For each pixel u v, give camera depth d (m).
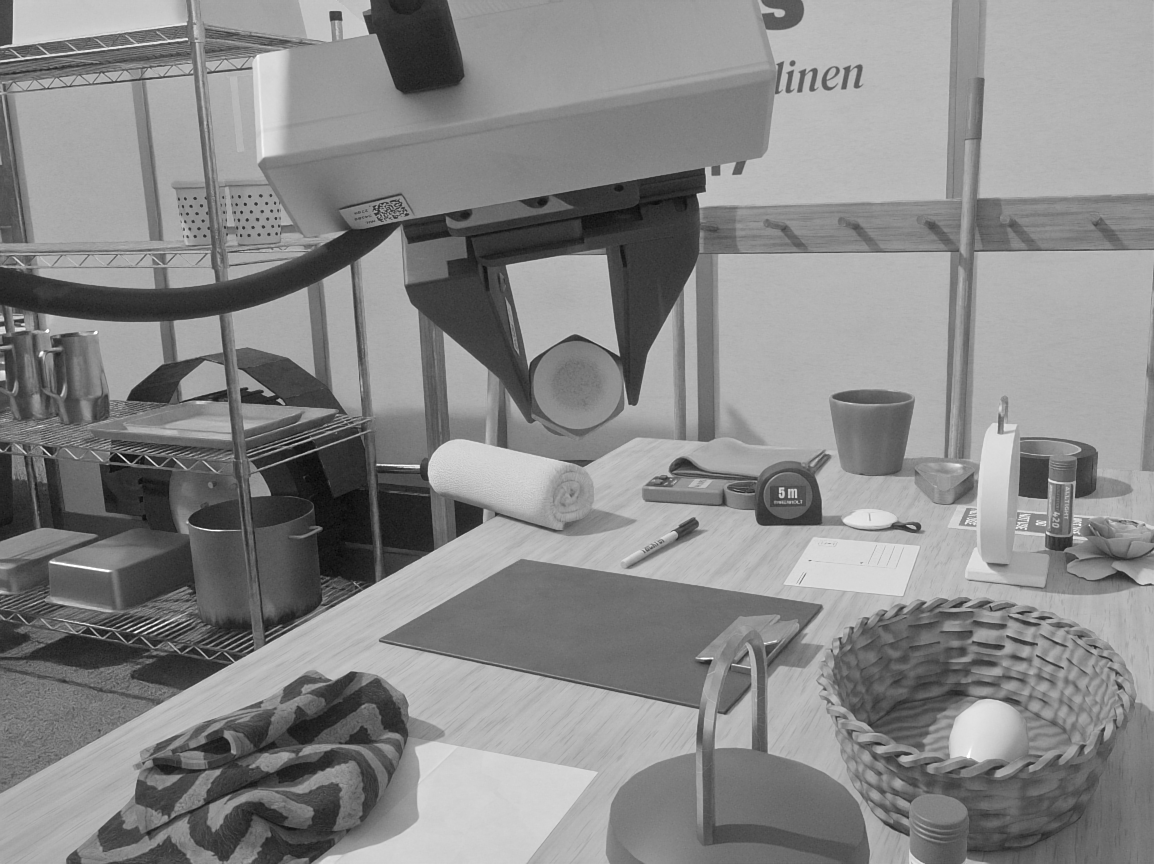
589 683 0.865
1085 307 2.239
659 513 1.309
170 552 2.770
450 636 0.964
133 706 2.592
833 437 2.515
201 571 2.501
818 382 2.504
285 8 2.384
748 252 2.086
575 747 0.772
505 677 0.887
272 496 2.715
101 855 0.658
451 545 1.221
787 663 0.893
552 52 0.194
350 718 0.772
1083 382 2.269
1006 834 0.625
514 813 0.693
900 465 1.445
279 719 0.721
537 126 0.192
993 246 1.901
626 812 0.389
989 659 0.810
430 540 2.964
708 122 0.198
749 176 2.467
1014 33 2.192
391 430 3.037
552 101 0.190
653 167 0.208
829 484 1.403
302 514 2.692
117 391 3.454
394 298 2.944
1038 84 2.193
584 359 0.343
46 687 2.712
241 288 0.189
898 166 2.329
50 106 3.329
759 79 0.190
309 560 2.561
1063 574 1.063
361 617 1.024
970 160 1.876
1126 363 2.228
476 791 0.720
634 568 1.126
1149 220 1.794
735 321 2.557
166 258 3.256
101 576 2.631
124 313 0.174
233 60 2.998
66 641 2.992
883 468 1.430
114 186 3.285
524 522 1.294
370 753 0.718
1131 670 0.857
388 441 3.049
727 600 1.022
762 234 2.068
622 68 0.191
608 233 0.295
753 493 1.308
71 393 2.678
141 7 2.176
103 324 3.421
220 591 2.482
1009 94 2.218
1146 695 0.816
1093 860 0.625
